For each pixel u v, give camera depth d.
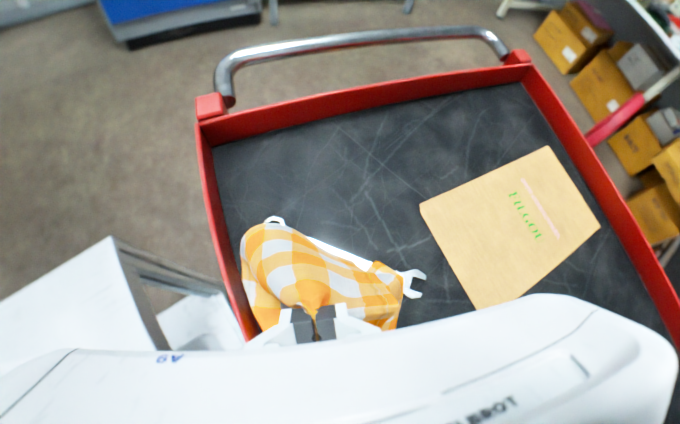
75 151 0.634
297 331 0.105
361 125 0.329
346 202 0.282
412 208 0.308
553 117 0.450
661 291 0.363
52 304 0.178
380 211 0.292
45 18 0.679
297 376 0.063
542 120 0.459
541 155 0.419
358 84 1.346
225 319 0.616
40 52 0.632
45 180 0.531
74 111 0.673
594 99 1.930
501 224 0.340
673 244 1.292
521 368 0.074
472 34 0.447
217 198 0.220
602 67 1.818
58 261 0.477
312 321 0.112
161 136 0.847
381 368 0.072
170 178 0.810
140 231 0.684
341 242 0.262
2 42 0.518
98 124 0.720
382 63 1.466
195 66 1.028
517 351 0.081
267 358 0.068
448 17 1.884
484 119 0.409
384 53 1.505
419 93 0.372
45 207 0.504
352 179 0.296
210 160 0.230
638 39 2.036
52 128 0.598
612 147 1.905
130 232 0.664
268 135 0.277
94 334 0.199
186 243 0.753
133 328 0.234
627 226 0.391
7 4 0.498
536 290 0.317
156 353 0.055
